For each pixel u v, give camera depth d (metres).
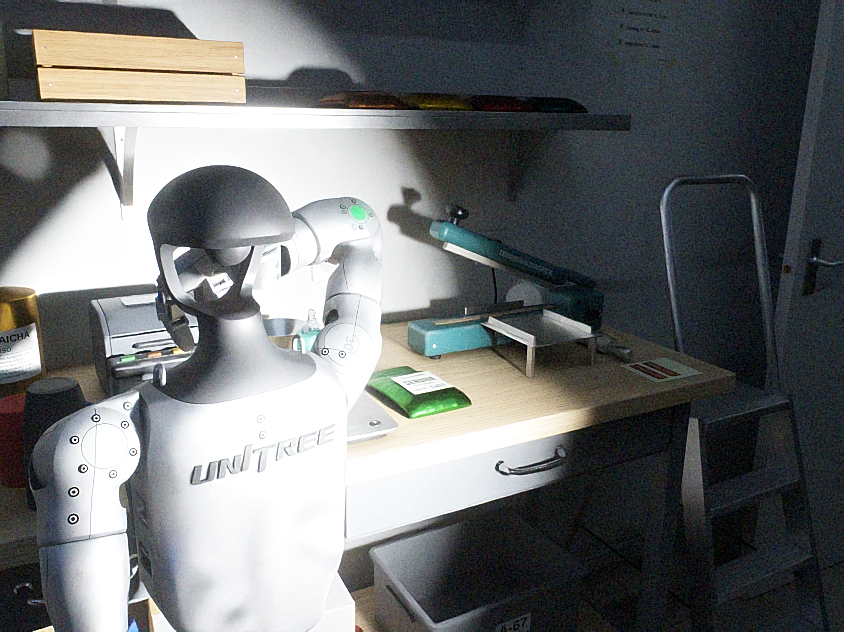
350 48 1.474
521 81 1.692
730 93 2.036
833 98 1.750
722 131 2.057
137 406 0.625
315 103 1.361
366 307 0.802
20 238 1.267
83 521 0.567
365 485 1.085
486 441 1.107
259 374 0.657
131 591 0.945
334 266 1.560
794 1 2.075
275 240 0.628
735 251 2.206
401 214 1.620
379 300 0.827
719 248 2.167
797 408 1.984
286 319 1.424
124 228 1.346
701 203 2.084
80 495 0.569
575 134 1.805
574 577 1.521
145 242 1.369
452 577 1.736
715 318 2.234
